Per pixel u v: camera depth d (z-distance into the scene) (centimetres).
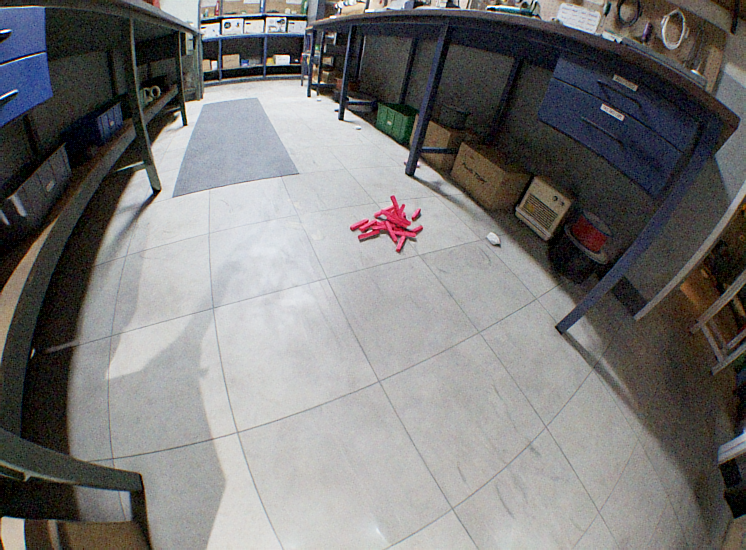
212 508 31.0
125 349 46.4
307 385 53.0
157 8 49.2
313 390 52.5
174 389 44.7
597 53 37.3
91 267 58.2
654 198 39.7
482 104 137.2
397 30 128.0
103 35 39.7
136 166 77.2
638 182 41.9
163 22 67.1
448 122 136.2
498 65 115.4
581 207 104.5
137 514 23.7
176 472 33.3
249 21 286.2
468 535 34.4
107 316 50.0
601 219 96.3
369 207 103.3
